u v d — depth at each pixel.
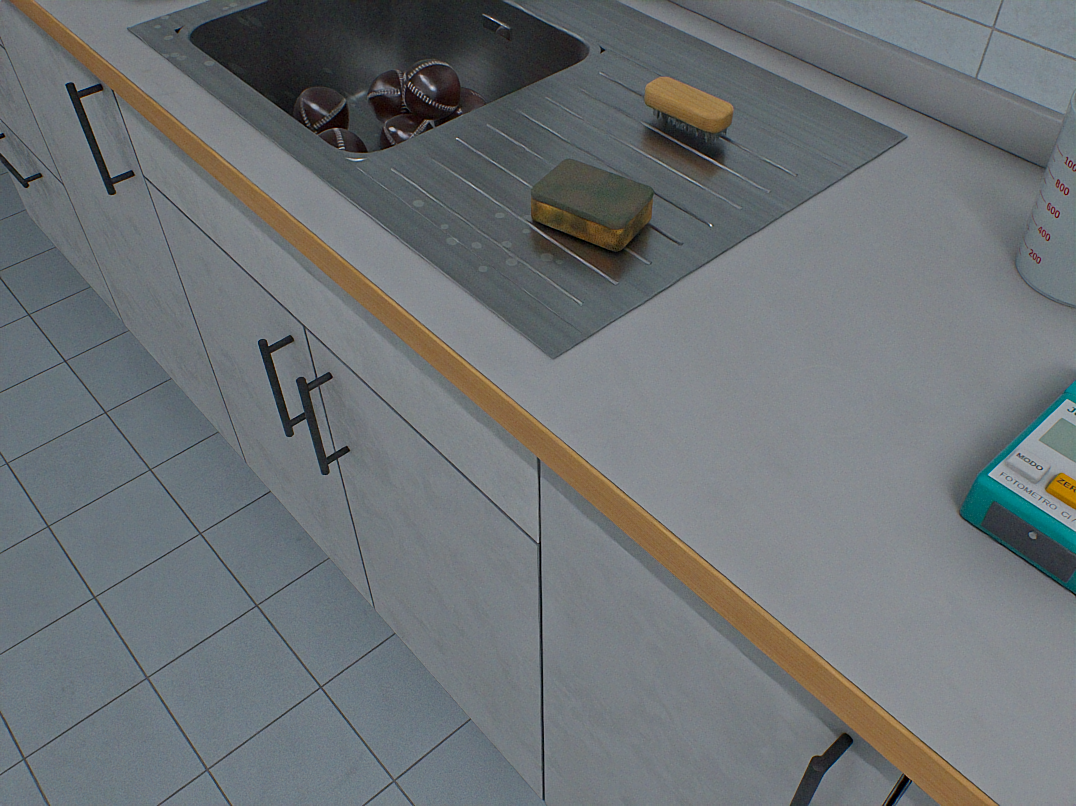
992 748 0.543
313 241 0.877
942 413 0.718
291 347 1.164
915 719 0.556
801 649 0.589
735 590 0.616
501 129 0.990
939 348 0.766
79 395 1.993
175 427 1.929
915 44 0.991
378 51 1.353
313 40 1.277
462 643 1.234
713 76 1.060
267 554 1.719
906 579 0.620
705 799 0.875
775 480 0.676
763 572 0.625
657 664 0.810
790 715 0.681
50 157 1.716
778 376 0.746
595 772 1.079
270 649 1.590
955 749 0.543
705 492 0.670
